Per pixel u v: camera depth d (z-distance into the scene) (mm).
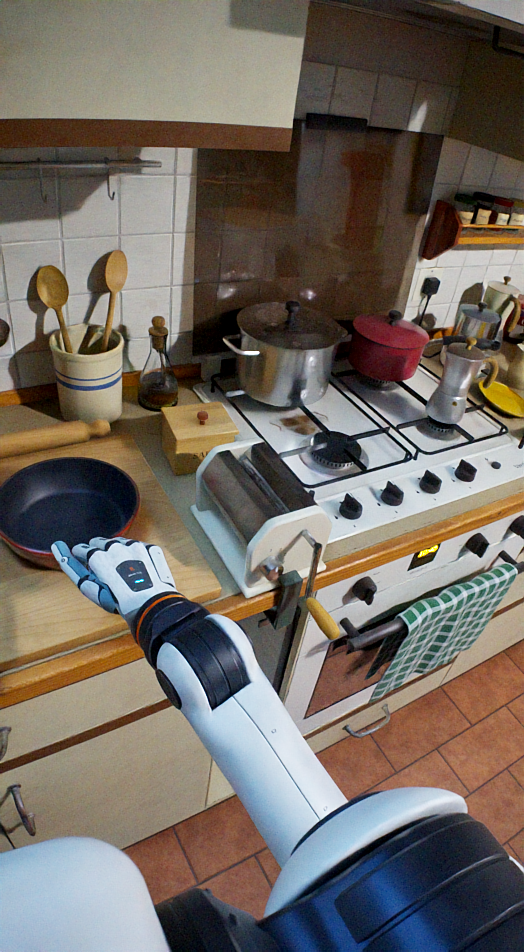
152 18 524
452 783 1515
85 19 496
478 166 1258
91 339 1035
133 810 1085
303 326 1053
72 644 680
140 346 1121
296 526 741
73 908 108
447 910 153
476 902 155
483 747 1609
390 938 150
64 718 762
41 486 839
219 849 1316
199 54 568
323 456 1011
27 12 469
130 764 949
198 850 1308
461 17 670
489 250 1449
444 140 1168
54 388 1074
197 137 623
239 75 601
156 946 112
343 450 1022
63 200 883
